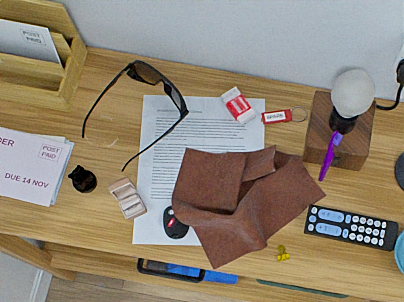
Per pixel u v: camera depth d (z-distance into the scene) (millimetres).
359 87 703
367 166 884
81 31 890
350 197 870
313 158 855
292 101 908
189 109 897
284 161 877
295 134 893
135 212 838
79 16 850
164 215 842
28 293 1509
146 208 854
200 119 894
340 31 768
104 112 892
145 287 1624
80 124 885
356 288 834
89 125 886
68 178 863
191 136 886
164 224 838
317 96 834
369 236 835
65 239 838
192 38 850
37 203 839
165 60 919
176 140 883
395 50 789
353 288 834
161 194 860
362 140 819
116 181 819
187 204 848
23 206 849
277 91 911
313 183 871
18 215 845
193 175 867
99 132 883
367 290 834
